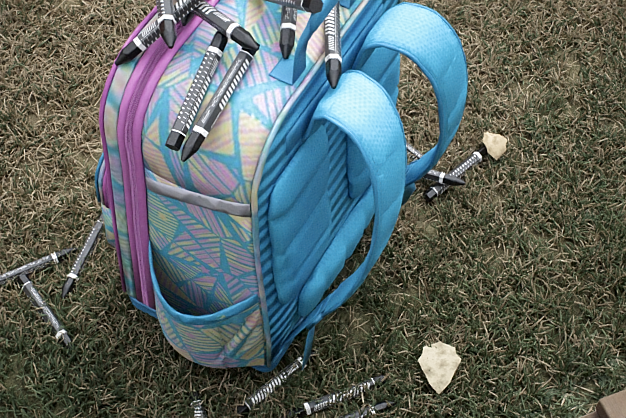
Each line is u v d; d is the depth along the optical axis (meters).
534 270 1.301
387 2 1.052
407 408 1.201
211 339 1.118
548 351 1.247
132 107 0.961
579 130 1.421
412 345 1.257
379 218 0.969
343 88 0.937
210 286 1.114
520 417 1.198
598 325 1.275
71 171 1.367
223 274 1.079
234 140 0.930
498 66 1.473
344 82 0.942
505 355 1.241
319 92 0.976
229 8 0.984
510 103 1.440
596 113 1.436
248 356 1.166
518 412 1.206
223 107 0.924
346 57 1.000
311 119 0.942
